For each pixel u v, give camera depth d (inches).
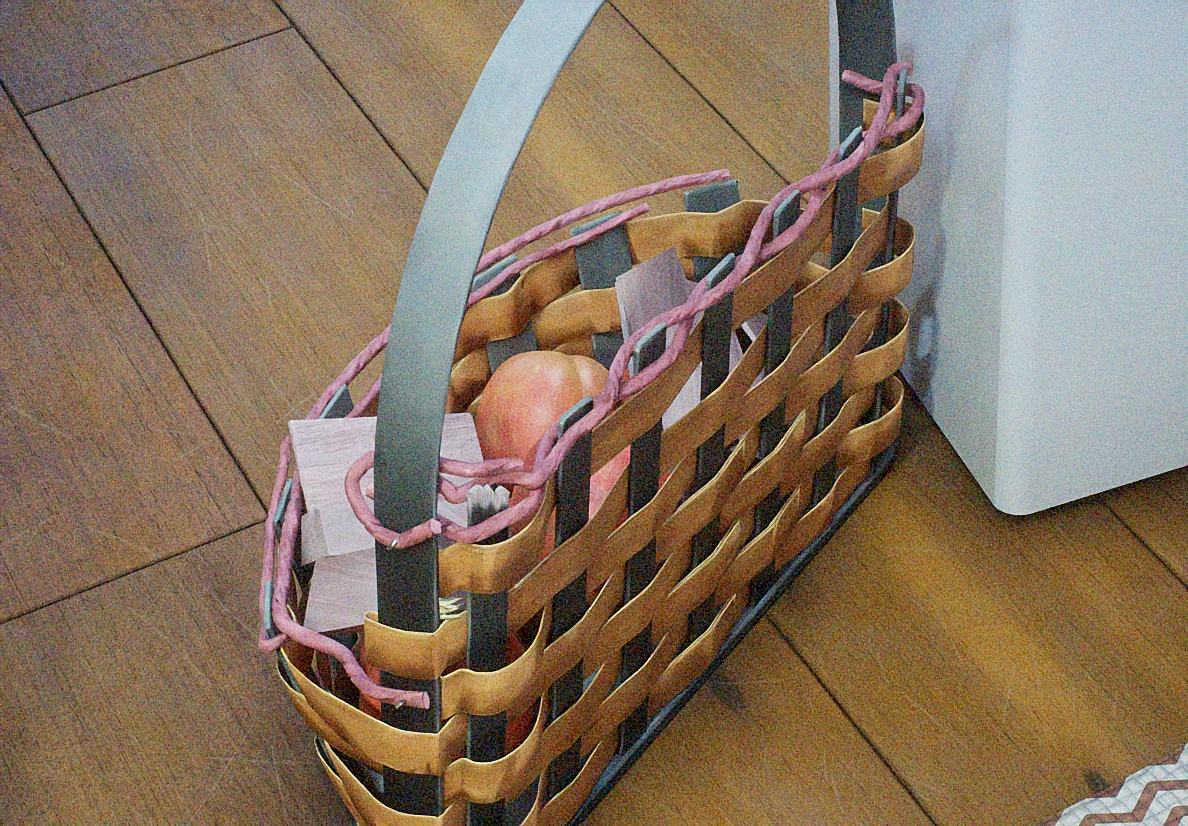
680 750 55.84
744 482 55.36
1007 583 58.96
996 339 57.77
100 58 76.97
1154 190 56.10
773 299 53.11
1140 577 58.87
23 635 59.51
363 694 51.45
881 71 56.38
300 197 71.32
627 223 60.70
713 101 73.57
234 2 78.82
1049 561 59.40
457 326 45.27
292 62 76.24
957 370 60.32
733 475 54.62
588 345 61.19
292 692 51.80
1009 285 56.60
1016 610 58.33
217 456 63.66
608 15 77.13
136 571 60.89
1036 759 55.10
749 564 57.08
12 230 70.95
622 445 49.98
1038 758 55.12
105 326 67.65
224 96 75.14
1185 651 57.13
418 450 46.26
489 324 59.15
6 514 62.55
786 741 55.86
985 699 56.42
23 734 57.26
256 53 76.70
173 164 72.80
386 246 69.48
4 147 73.87
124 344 67.06
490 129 45.30
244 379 65.76
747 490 55.61
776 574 59.11
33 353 67.00
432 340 45.56
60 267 69.61
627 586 52.65
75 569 61.01
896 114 55.30
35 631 59.58
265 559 52.71
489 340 59.29
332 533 52.24
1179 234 56.99
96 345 67.09
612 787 55.15
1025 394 57.98
